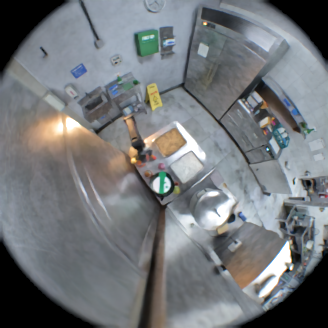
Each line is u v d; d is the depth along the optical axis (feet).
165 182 2.746
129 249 0.734
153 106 6.862
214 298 0.524
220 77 4.087
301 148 3.039
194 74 5.407
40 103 0.504
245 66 2.569
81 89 3.307
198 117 7.122
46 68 1.306
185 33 3.195
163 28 2.582
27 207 0.190
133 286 0.375
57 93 2.479
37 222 0.206
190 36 3.471
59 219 0.360
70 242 0.323
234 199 3.194
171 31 2.869
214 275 1.412
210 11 1.377
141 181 3.284
